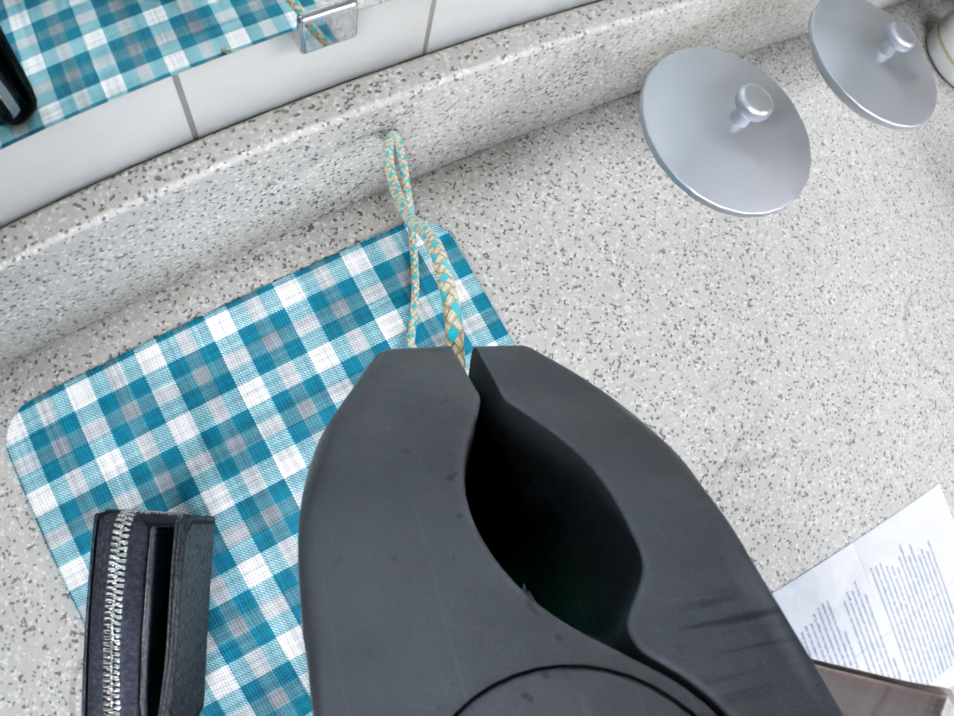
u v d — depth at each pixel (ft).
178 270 1.059
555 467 0.382
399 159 1.095
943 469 1.343
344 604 0.261
